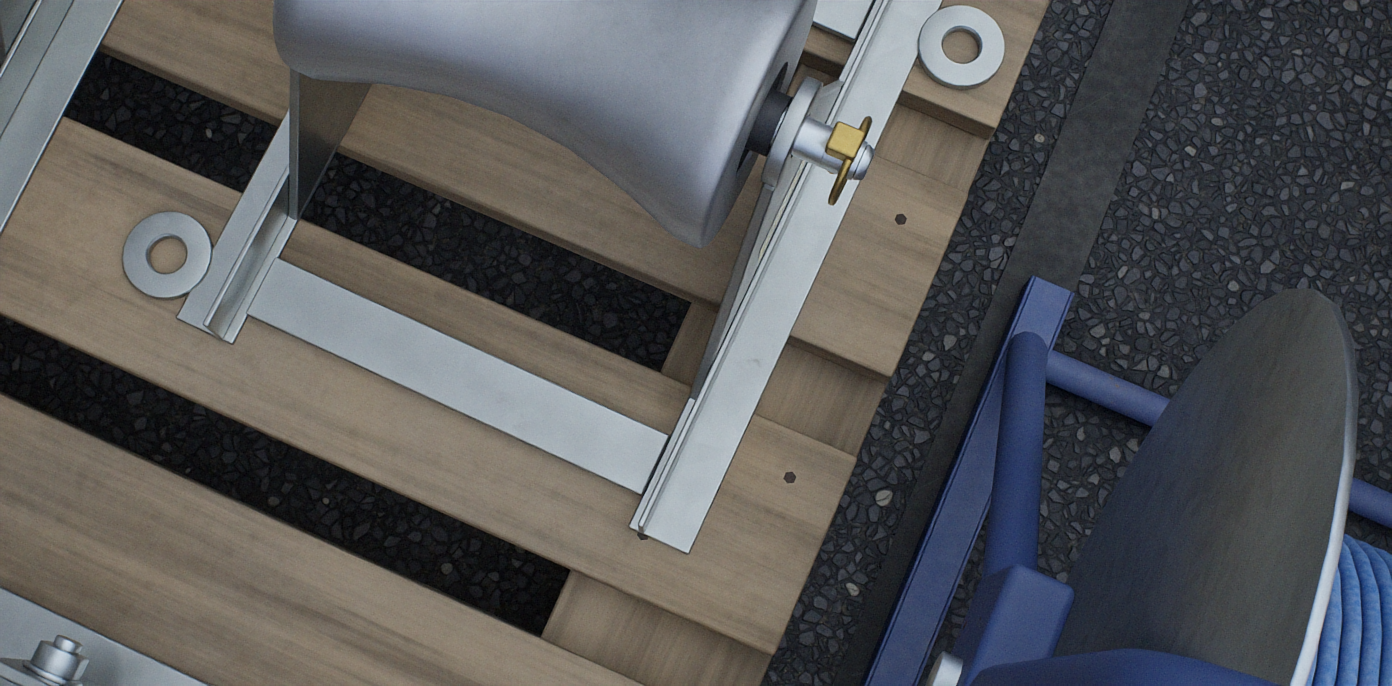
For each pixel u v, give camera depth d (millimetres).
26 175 794
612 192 799
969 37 819
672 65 606
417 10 622
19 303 783
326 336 774
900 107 831
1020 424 778
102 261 788
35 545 759
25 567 757
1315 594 439
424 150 803
